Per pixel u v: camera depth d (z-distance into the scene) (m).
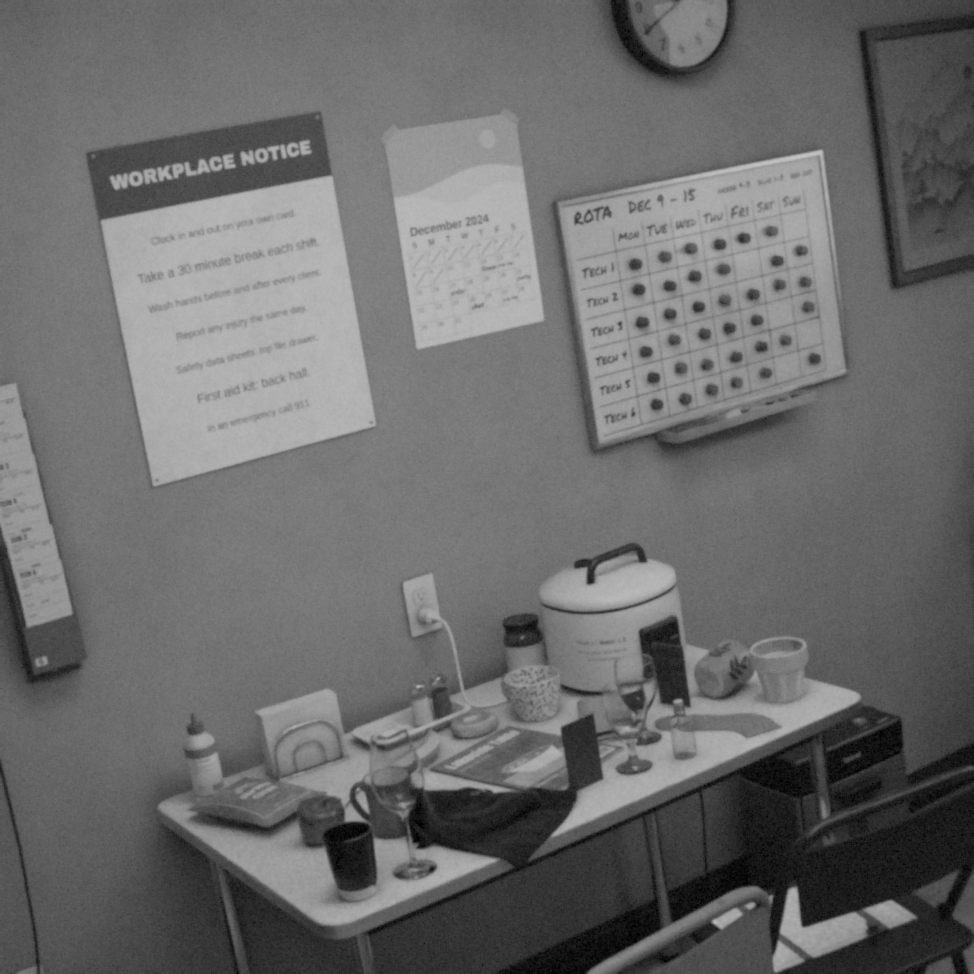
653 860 3.582
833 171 3.797
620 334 3.510
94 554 2.970
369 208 3.188
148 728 3.057
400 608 3.312
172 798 3.055
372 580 3.273
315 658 3.224
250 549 3.130
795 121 3.723
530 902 3.552
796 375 3.780
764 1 3.644
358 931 2.480
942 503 4.093
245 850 2.780
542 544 3.474
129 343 2.962
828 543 3.900
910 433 4.009
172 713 3.079
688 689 3.078
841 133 3.800
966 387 4.099
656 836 3.571
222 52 3.000
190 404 3.035
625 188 3.476
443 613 3.365
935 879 2.527
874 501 3.967
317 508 3.195
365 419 3.226
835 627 3.940
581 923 3.631
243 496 3.112
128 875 3.063
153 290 2.975
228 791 2.934
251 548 3.131
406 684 3.337
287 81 3.072
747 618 3.791
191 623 3.082
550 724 3.121
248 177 3.048
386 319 3.232
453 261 3.295
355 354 3.200
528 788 2.785
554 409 3.456
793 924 2.800
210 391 3.053
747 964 2.299
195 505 3.063
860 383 3.904
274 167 3.073
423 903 2.536
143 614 3.031
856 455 3.920
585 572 3.264
